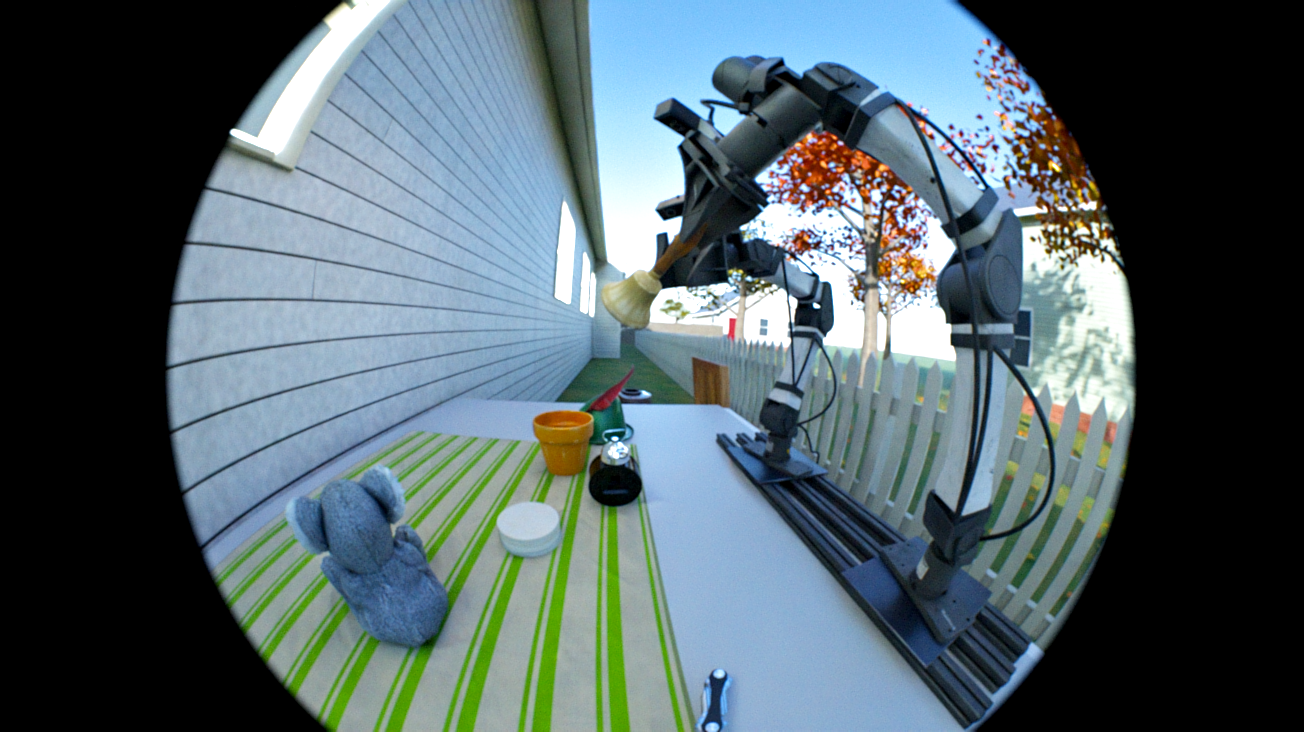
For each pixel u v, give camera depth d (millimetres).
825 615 234
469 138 973
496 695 124
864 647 164
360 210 488
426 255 930
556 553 368
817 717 97
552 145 2455
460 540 347
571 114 2328
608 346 10359
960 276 156
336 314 491
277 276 240
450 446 681
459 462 602
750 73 168
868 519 382
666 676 181
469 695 112
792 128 183
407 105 463
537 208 2427
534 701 131
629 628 247
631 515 487
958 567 147
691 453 783
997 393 137
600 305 10094
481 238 1426
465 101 789
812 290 574
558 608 265
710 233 297
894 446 981
